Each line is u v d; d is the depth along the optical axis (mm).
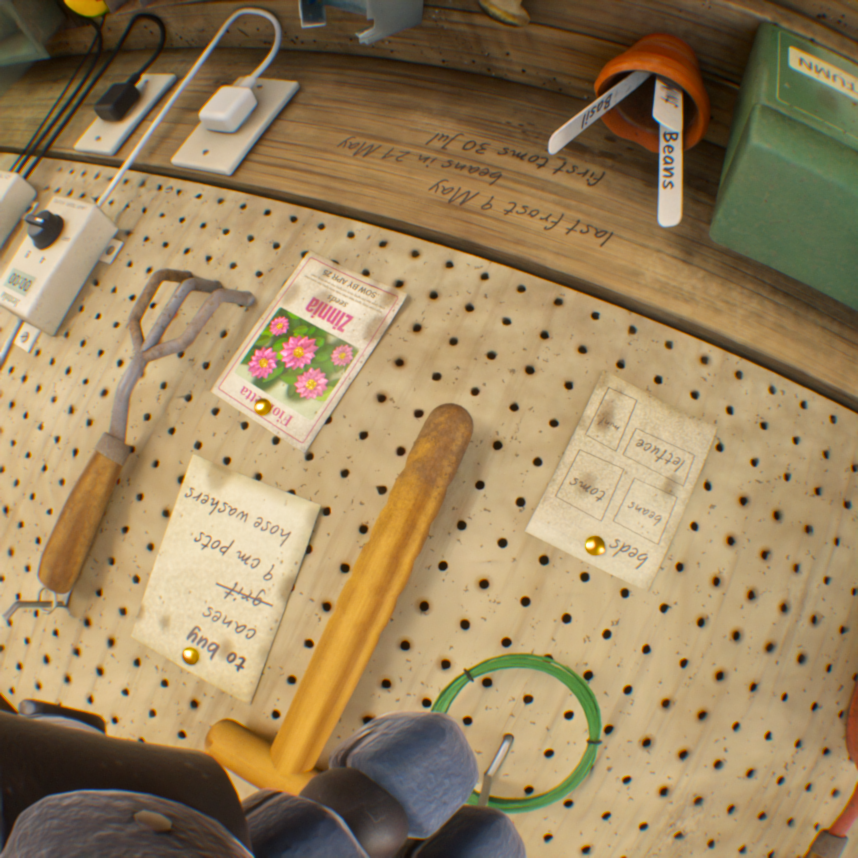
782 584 288
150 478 362
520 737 286
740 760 260
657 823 256
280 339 377
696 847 246
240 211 419
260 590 329
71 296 414
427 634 311
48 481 373
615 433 328
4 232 459
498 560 318
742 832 243
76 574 328
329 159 408
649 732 276
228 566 336
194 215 426
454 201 380
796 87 224
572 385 382
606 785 269
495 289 368
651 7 283
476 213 375
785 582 288
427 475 303
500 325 360
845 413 311
